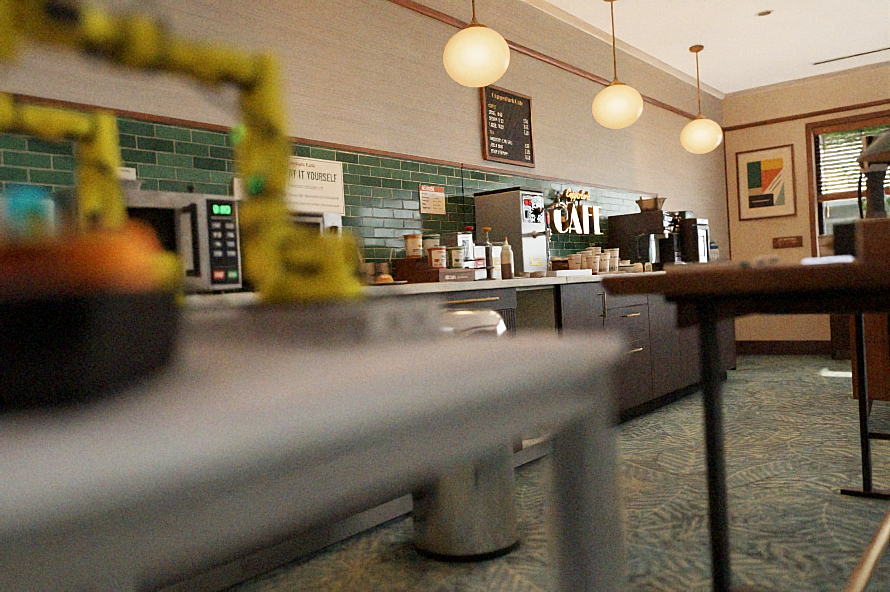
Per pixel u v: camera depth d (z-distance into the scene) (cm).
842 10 542.4
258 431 34.8
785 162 746.4
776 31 582.2
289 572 239.1
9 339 32.5
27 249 39.1
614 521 67.0
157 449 30.7
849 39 613.9
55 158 243.0
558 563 66.5
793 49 633.3
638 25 549.9
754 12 536.1
